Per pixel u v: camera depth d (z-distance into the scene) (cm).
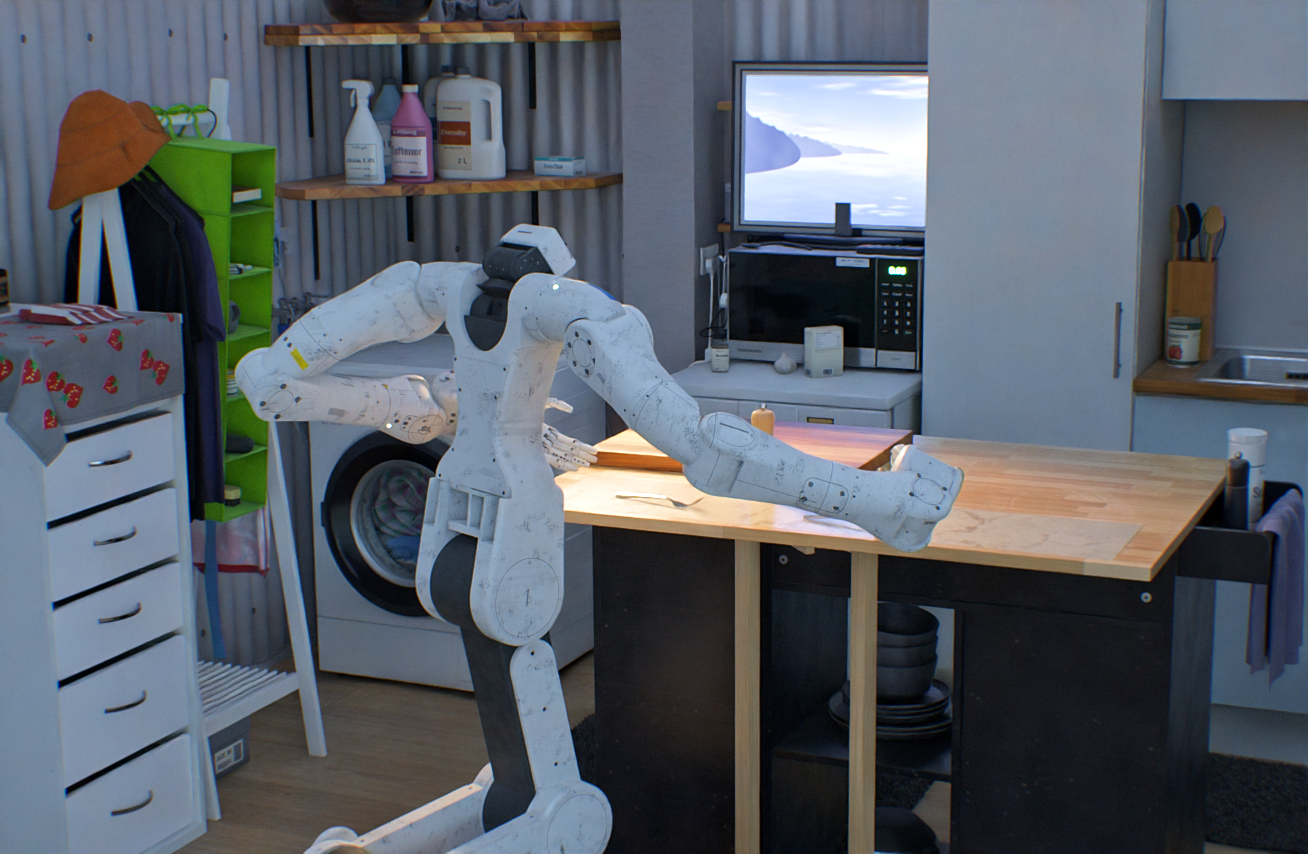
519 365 324.8
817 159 541.1
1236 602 488.0
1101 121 479.8
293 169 567.5
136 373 424.9
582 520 361.0
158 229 446.9
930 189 498.9
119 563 428.5
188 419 451.8
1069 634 365.4
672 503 363.3
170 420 440.5
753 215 550.5
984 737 375.4
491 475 327.6
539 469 329.6
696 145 555.4
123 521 428.7
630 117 559.3
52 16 476.5
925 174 530.3
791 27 557.7
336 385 348.7
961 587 371.5
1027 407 499.4
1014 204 491.5
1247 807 465.1
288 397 341.1
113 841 433.5
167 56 514.0
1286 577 363.9
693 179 555.5
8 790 419.6
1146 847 367.0
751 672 385.3
